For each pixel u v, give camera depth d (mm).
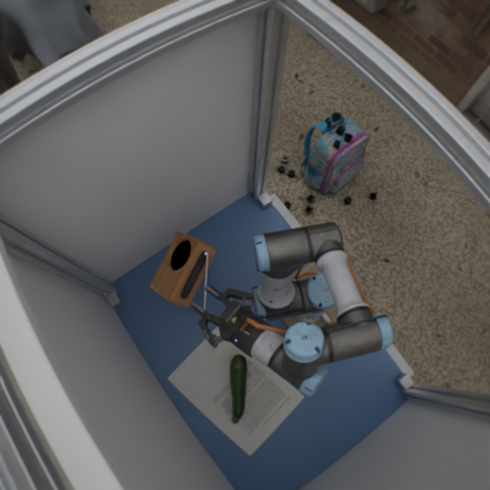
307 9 412
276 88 665
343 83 2322
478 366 1694
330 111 2236
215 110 676
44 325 531
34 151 470
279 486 874
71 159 537
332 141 1689
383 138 2169
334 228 662
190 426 934
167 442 693
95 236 786
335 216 1990
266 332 636
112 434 500
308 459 899
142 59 415
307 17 435
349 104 2258
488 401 596
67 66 379
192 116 648
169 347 1009
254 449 911
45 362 255
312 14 411
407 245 1931
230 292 717
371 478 694
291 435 924
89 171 592
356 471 768
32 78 374
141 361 949
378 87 399
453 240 1939
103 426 492
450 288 1844
